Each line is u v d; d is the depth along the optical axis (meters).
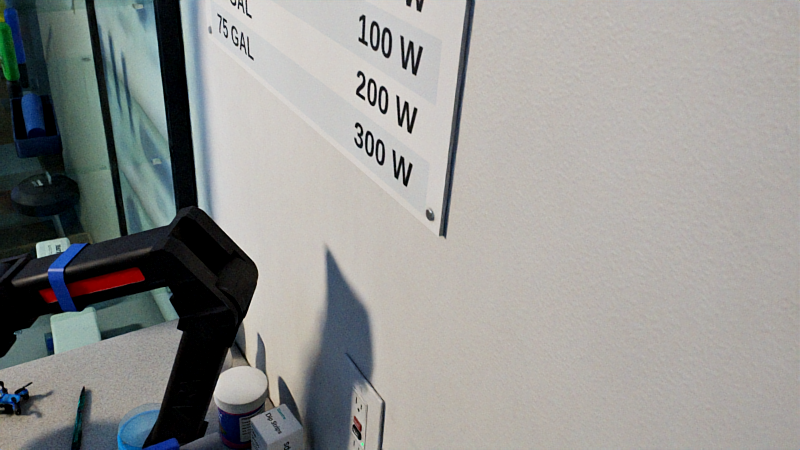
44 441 1.025
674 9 0.356
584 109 0.421
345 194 0.729
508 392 0.553
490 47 0.482
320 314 0.863
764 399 0.360
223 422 1.014
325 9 0.666
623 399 0.446
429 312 0.632
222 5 0.906
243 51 0.878
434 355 0.641
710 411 0.391
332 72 0.682
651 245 0.401
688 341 0.393
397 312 0.686
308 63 0.724
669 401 0.414
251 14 0.828
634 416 0.441
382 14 0.582
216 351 0.769
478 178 0.525
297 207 0.853
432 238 0.600
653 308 0.409
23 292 0.757
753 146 0.336
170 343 1.216
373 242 0.698
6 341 0.825
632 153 0.398
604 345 0.450
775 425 0.357
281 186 0.884
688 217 0.376
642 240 0.405
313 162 0.782
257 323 1.101
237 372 1.033
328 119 0.713
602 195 0.424
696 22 0.347
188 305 0.720
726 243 0.359
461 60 0.507
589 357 0.465
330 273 0.809
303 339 0.935
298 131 0.799
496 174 0.506
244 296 0.747
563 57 0.427
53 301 0.760
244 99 0.930
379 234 0.683
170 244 0.699
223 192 1.107
